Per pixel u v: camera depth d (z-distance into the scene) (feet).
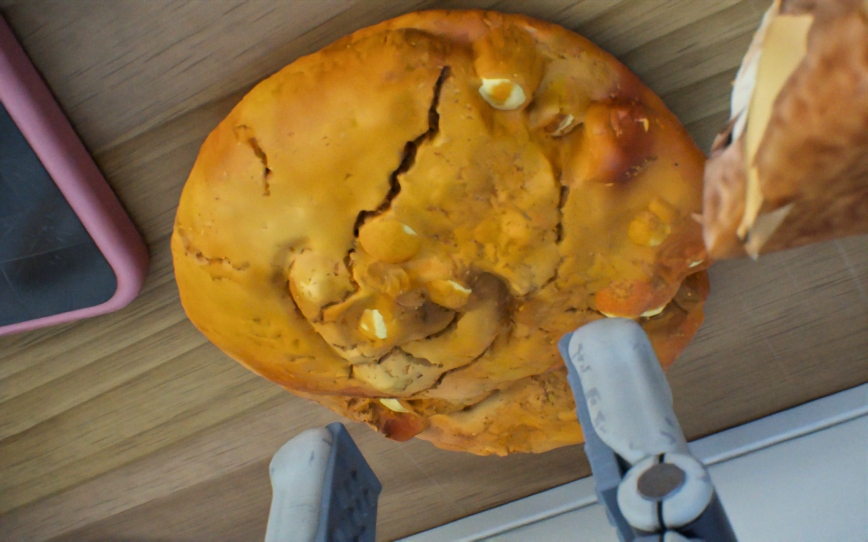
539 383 0.785
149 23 0.670
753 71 0.406
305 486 0.584
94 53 0.685
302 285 0.657
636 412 0.525
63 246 0.739
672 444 0.504
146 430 0.910
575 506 0.905
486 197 0.623
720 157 0.379
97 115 0.714
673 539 0.458
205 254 0.680
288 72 0.639
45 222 0.726
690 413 0.865
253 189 0.643
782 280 0.774
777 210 0.364
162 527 0.994
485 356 0.700
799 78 0.346
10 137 0.684
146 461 0.936
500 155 0.619
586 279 0.658
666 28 0.655
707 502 0.470
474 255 0.643
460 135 0.611
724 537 0.481
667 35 0.658
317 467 0.593
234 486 0.951
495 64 0.611
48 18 0.671
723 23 0.651
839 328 0.800
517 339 0.689
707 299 0.789
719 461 0.860
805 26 0.342
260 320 0.696
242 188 0.647
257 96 0.645
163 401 0.886
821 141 0.344
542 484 0.929
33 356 0.861
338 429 0.617
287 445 0.623
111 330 0.838
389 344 0.675
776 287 0.779
